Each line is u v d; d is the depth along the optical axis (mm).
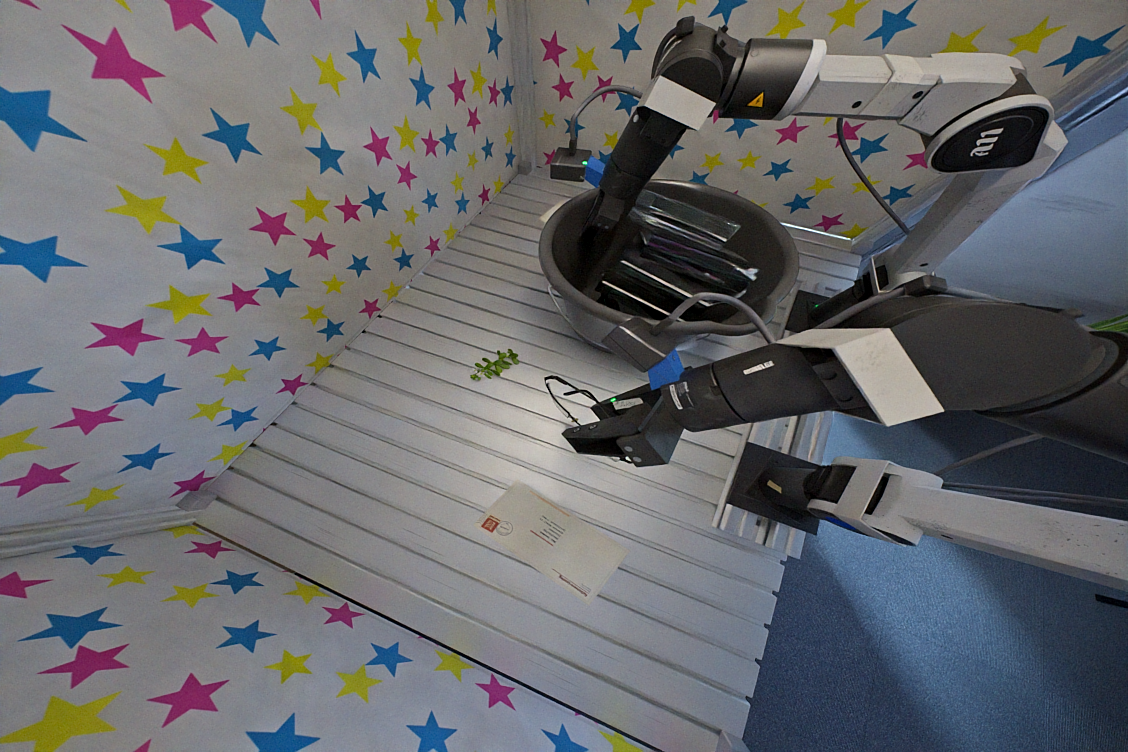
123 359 349
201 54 290
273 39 325
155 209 313
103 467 383
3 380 286
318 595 443
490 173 746
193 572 401
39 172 250
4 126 229
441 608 451
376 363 613
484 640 436
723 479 525
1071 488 1295
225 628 340
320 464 534
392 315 660
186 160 315
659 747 392
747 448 500
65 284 289
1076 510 1260
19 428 309
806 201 704
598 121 700
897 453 1354
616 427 217
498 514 500
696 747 392
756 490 470
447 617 446
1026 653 1075
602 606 451
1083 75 422
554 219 444
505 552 490
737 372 187
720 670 422
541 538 486
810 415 528
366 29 390
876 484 325
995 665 1062
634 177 360
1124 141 718
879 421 147
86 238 286
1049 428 132
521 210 797
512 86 663
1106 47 402
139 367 365
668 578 465
